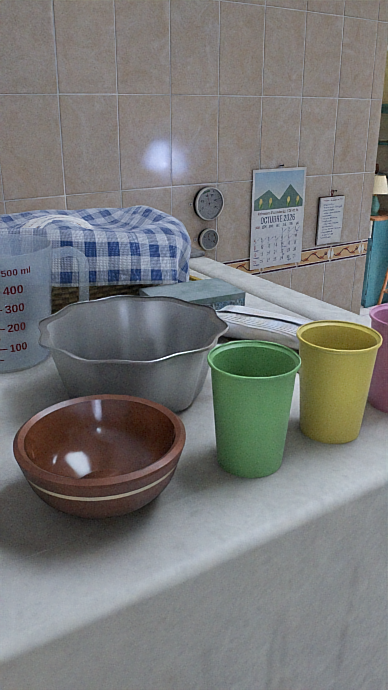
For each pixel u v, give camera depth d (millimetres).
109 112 1875
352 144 2495
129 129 1931
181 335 516
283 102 2231
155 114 1964
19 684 263
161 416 367
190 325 511
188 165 2095
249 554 325
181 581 301
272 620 359
